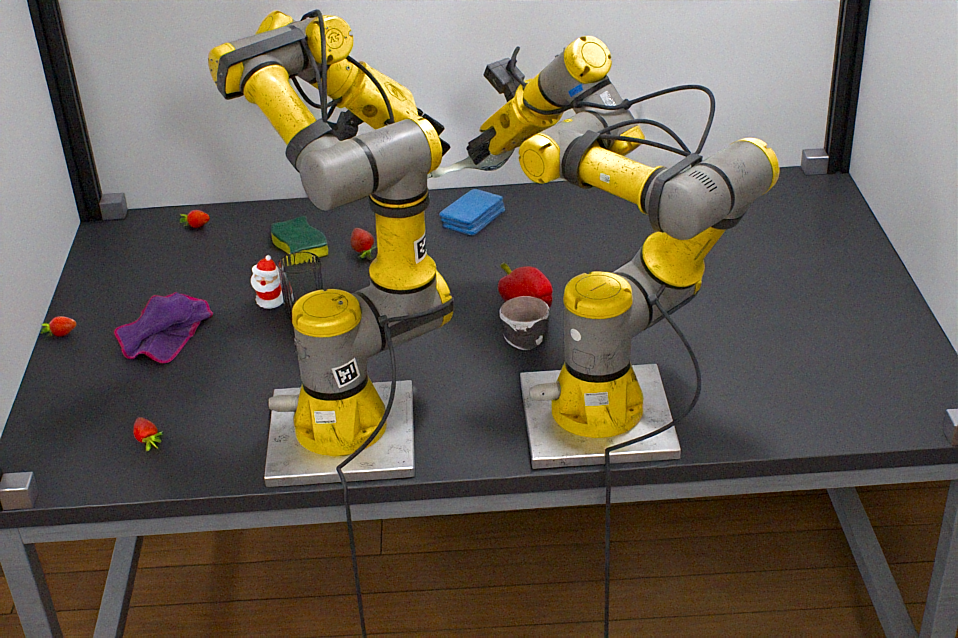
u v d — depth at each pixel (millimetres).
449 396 2001
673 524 2826
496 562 2757
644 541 2788
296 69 1800
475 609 2652
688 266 1826
